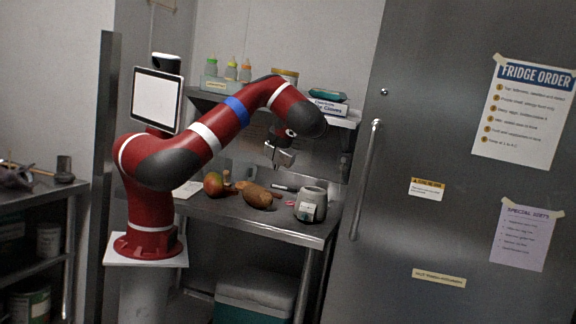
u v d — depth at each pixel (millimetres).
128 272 1391
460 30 1255
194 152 1180
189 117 2319
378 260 1438
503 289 1366
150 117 1328
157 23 1919
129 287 1400
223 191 1944
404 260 1419
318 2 2066
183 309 2221
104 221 1870
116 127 1812
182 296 2338
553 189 1280
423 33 1279
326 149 2189
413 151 1348
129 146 1205
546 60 1222
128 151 1198
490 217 1334
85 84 1740
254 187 1853
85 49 1711
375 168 1384
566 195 1276
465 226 1356
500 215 1326
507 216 1322
